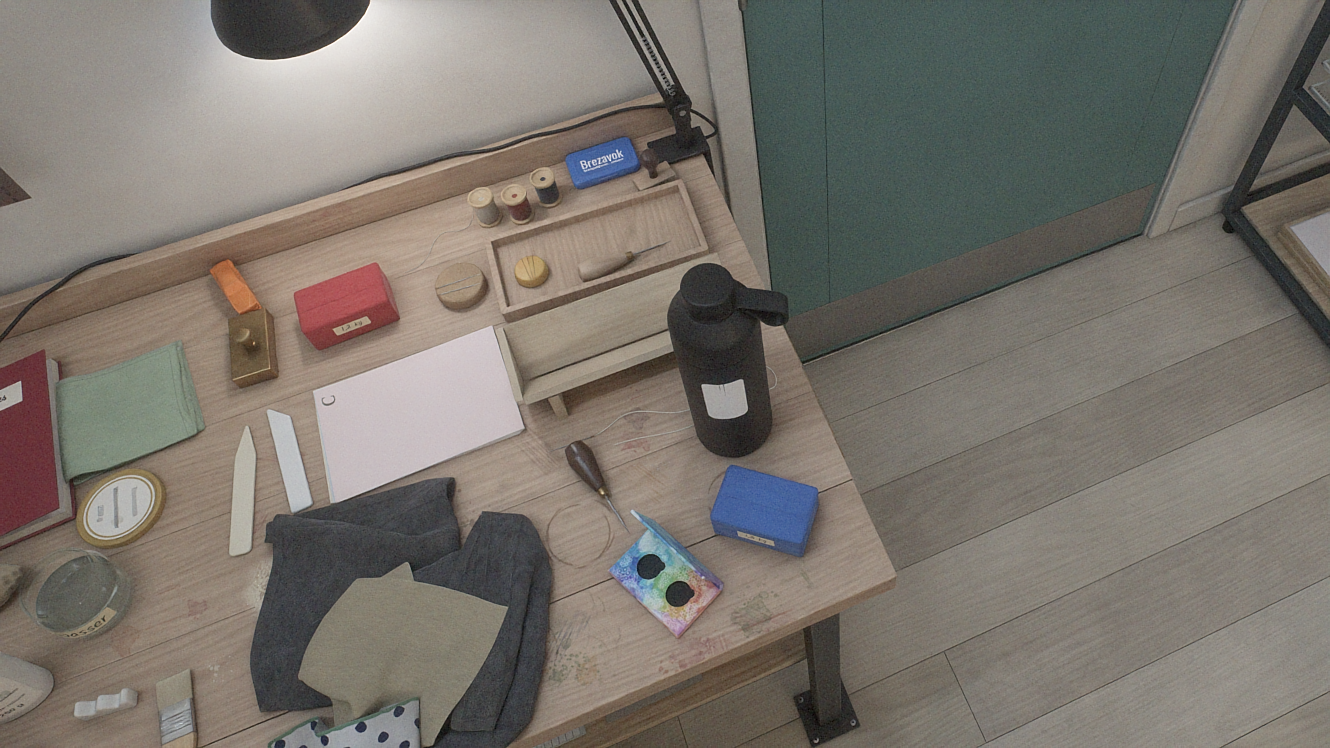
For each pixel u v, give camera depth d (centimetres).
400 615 102.9
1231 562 195.3
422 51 121.2
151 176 119.5
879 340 222.8
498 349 122.5
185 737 99.0
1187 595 191.9
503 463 115.2
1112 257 234.3
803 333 209.6
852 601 108.2
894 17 149.4
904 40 154.1
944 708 181.4
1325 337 217.1
